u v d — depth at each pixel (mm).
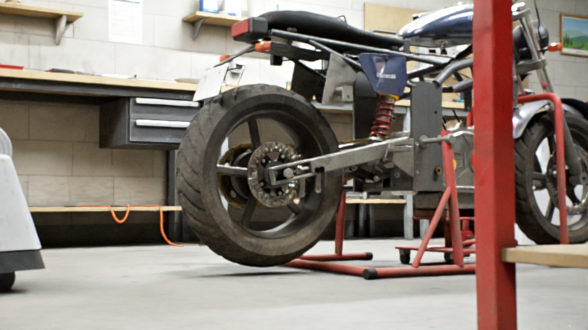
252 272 2938
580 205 3585
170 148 4962
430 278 2715
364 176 3081
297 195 2854
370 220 5922
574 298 2183
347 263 3367
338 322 1717
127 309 1939
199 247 4586
